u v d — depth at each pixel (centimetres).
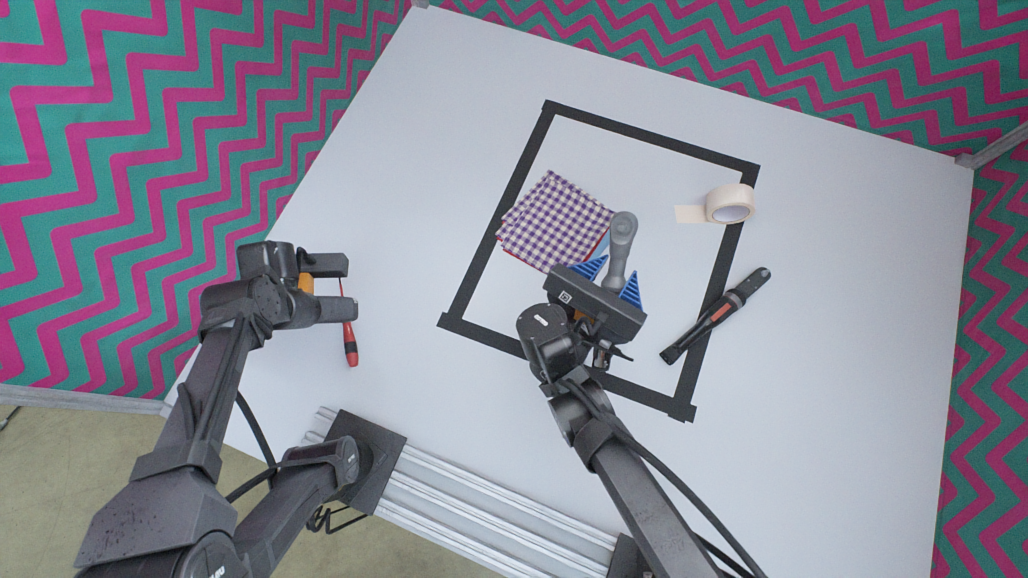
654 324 79.8
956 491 67.7
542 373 53.1
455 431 74.8
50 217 52.2
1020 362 65.5
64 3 46.5
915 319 79.0
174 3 56.5
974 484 65.4
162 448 34.9
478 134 93.3
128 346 67.5
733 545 31.9
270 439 75.1
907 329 78.4
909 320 78.9
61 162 51.3
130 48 53.7
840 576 67.0
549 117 94.2
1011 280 71.7
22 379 55.5
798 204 86.5
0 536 142.7
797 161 89.5
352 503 69.3
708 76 93.9
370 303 82.2
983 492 63.8
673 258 83.6
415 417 75.7
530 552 69.0
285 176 85.9
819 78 85.2
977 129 82.4
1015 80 73.0
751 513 69.9
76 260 56.4
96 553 30.0
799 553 68.1
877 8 71.3
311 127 87.8
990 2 65.2
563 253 83.0
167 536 30.3
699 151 90.7
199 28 60.5
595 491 71.4
